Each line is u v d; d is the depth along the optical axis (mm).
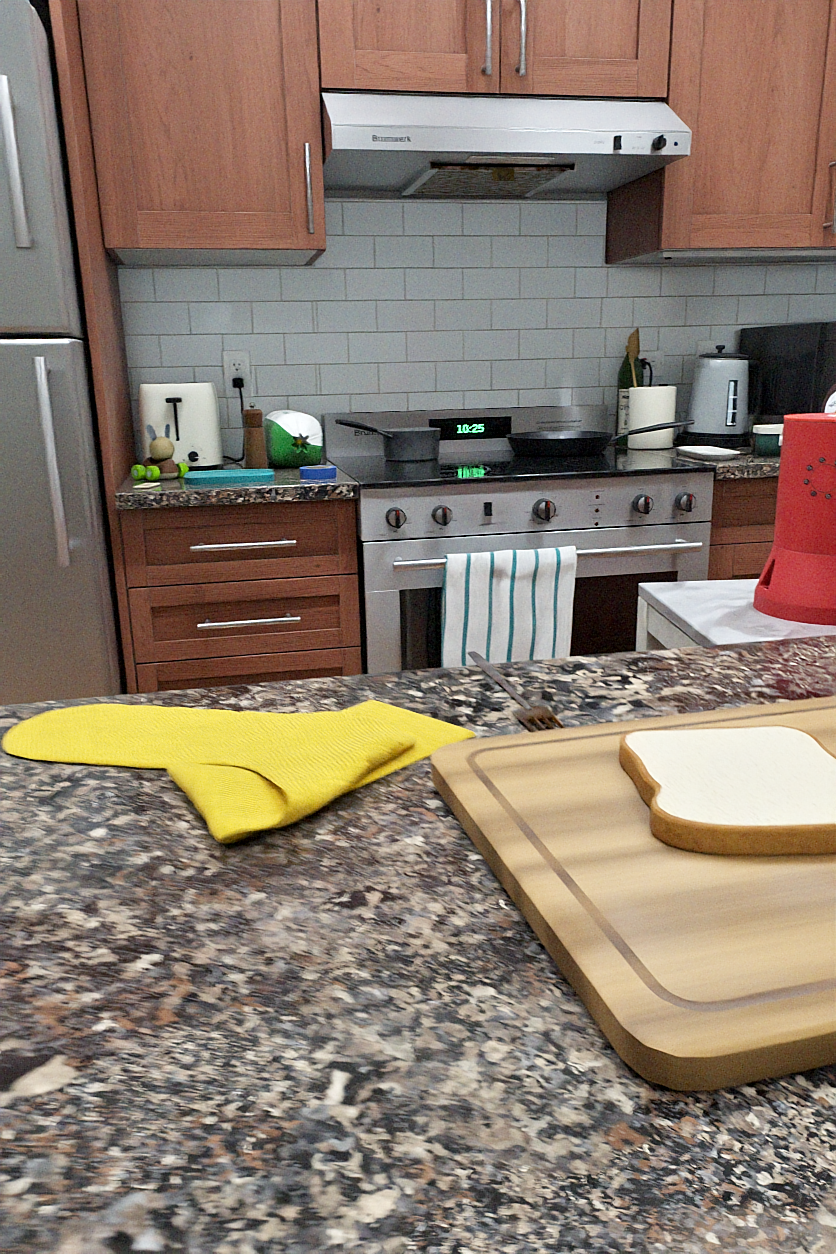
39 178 1526
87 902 409
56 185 1594
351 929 385
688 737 495
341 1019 332
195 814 487
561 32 2047
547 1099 295
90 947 378
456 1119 288
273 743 562
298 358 2405
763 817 408
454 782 479
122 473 1987
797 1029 299
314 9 1936
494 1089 299
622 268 2512
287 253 2109
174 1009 340
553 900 372
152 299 2303
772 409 2460
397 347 2447
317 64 1961
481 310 2466
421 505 1917
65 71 1633
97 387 1768
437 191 2305
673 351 2598
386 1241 249
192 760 541
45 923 395
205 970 361
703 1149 275
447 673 700
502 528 1964
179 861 441
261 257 2175
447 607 1907
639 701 634
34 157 1518
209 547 1841
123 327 2314
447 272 2425
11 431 1612
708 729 505
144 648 1909
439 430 2292
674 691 651
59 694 1741
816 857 401
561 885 383
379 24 1973
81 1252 249
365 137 1899
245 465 2052
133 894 415
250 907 402
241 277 2330
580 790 467
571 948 344
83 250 1706
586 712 616
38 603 1693
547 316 2504
